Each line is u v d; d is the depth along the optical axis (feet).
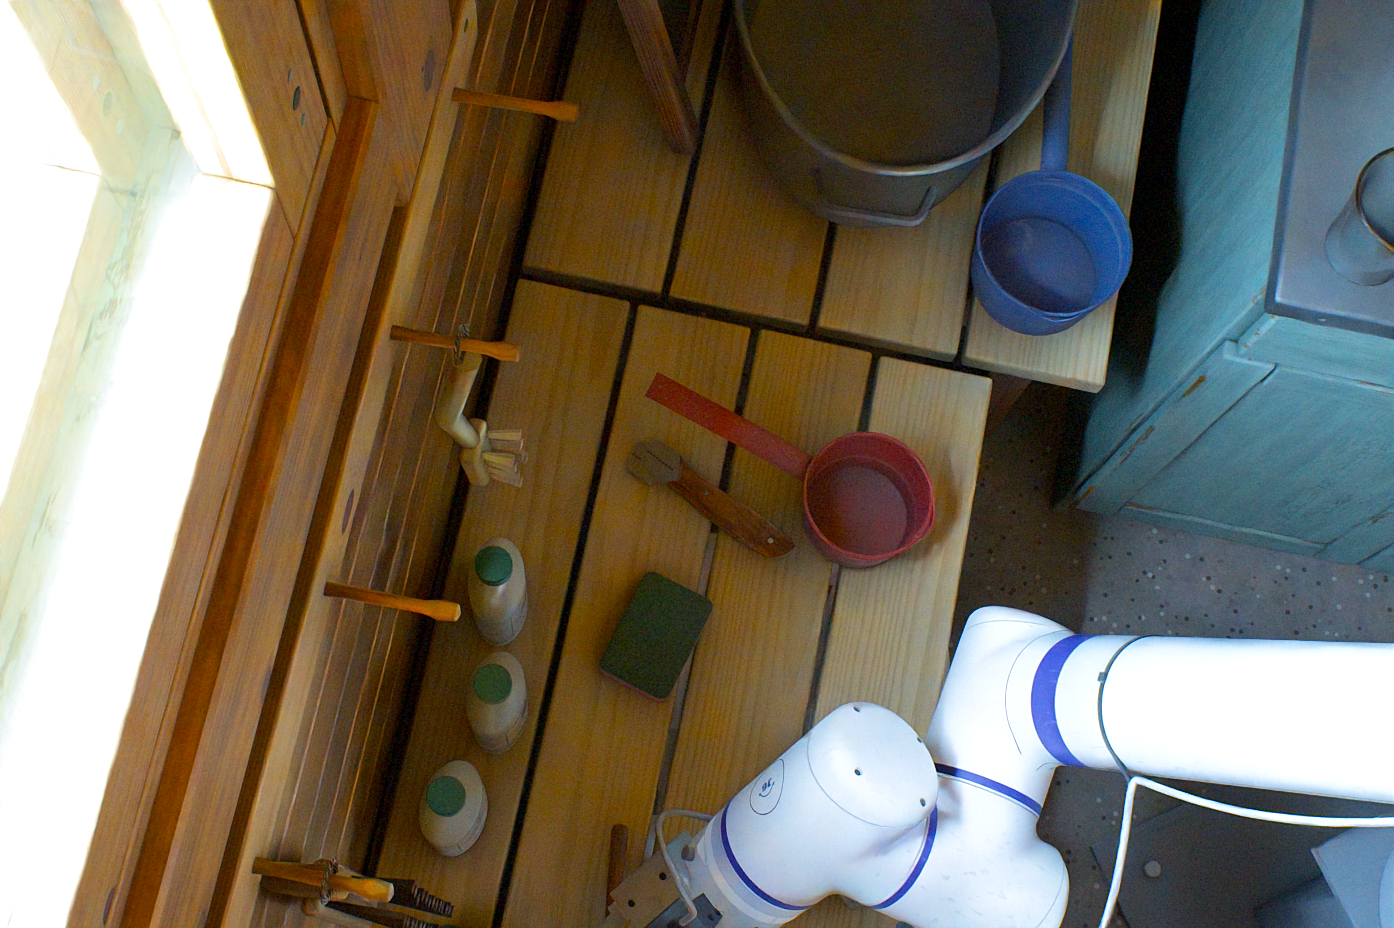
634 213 6.019
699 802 5.552
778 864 4.660
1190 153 6.455
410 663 5.623
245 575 2.946
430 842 5.087
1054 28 5.688
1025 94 5.774
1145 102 6.216
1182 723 4.267
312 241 3.092
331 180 3.121
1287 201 5.051
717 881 4.786
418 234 3.729
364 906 3.860
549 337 5.898
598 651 5.652
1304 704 3.980
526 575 5.700
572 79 6.128
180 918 2.954
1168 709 4.303
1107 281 5.905
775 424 5.863
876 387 5.914
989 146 5.406
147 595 2.636
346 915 4.093
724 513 5.697
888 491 5.819
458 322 5.104
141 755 2.715
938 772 4.837
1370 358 5.366
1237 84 6.011
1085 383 5.962
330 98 3.035
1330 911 6.481
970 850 4.729
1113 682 4.470
